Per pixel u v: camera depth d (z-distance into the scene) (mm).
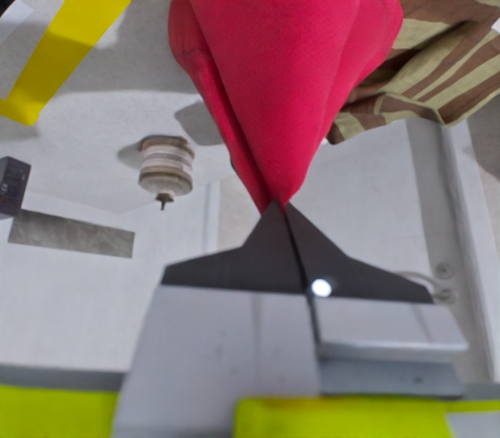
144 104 275
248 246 83
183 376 50
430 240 928
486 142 825
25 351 586
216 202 1132
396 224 1007
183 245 982
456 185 849
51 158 383
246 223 1305
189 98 266
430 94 250
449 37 188
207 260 74
